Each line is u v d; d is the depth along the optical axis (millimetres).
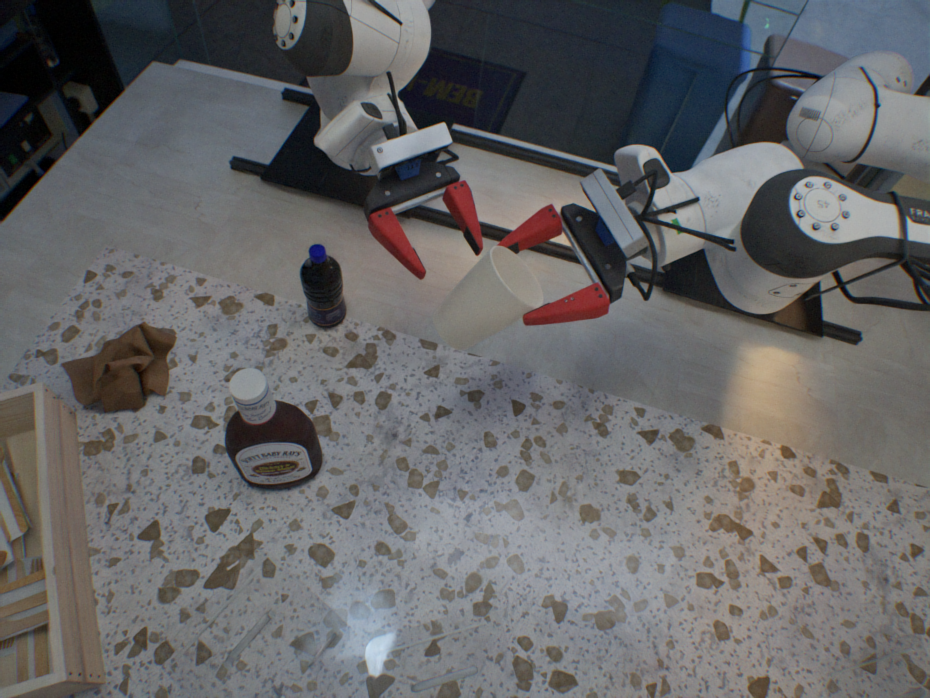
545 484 851
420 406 900
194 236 1037
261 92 1257
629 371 963
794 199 495
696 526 834
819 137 749
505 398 918
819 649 754
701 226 600
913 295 1105
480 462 861
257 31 2725
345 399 896
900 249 494
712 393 953
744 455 898
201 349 920
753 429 924
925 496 882
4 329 910
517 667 722
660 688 720
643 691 717
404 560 781
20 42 1578
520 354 963
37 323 921
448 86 2592
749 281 574
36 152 2027
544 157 1184
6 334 906
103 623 706
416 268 647
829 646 757
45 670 654
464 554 791
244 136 1181
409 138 624
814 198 490
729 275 602
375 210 661
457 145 1212
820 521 850
